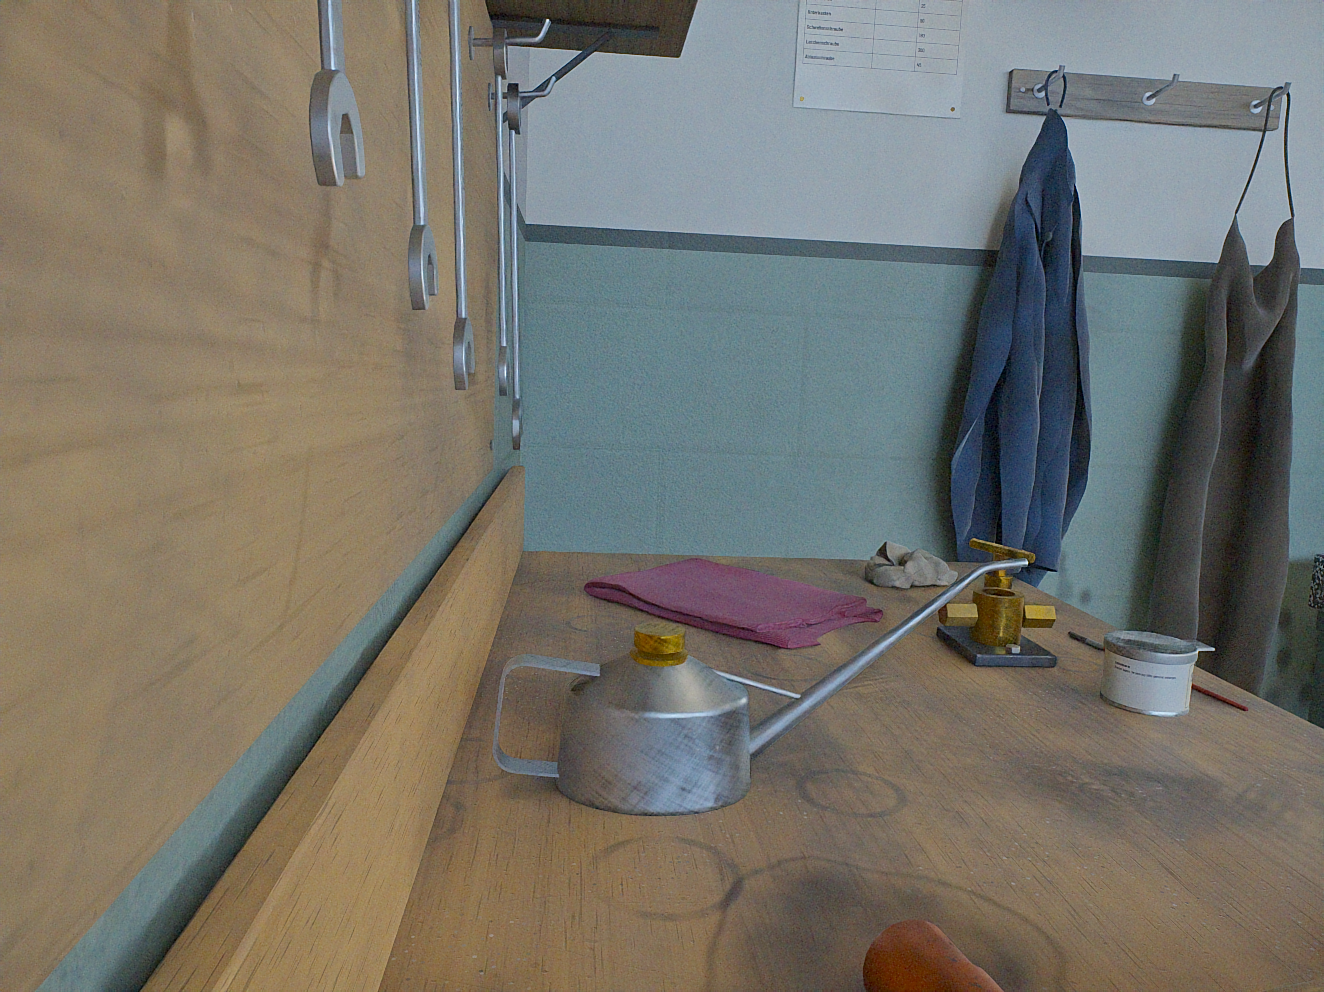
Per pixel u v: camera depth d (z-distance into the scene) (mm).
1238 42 1668
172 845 254
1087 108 1642
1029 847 539
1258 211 1712
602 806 560
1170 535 1685
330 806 304
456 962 414
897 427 1711
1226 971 432
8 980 154
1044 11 1632
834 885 487
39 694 161
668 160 1614
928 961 362
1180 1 1649
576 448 1667
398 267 455
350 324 365
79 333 170
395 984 398
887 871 506
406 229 472
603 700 562
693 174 1620
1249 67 1675
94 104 172
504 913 452
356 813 341
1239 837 563
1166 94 1650
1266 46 1673
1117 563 1782
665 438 1678
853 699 774
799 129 1625
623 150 1605
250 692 266
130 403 190
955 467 1646
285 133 280
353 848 338
